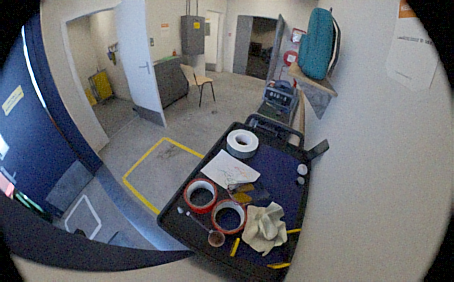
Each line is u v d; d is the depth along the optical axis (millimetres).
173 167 1554
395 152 112
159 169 1518
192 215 425
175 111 2339
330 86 557
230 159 600
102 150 1630
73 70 724
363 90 256
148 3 1002
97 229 899
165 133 1936
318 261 214
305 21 1899
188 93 2856
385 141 149
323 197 372
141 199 1245
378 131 178
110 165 1473
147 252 194
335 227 234
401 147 95
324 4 755
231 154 618
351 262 117
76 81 844
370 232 116
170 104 2484
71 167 927
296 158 628
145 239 980
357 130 281
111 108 2485
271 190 507
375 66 170
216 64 3897
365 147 226
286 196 490
